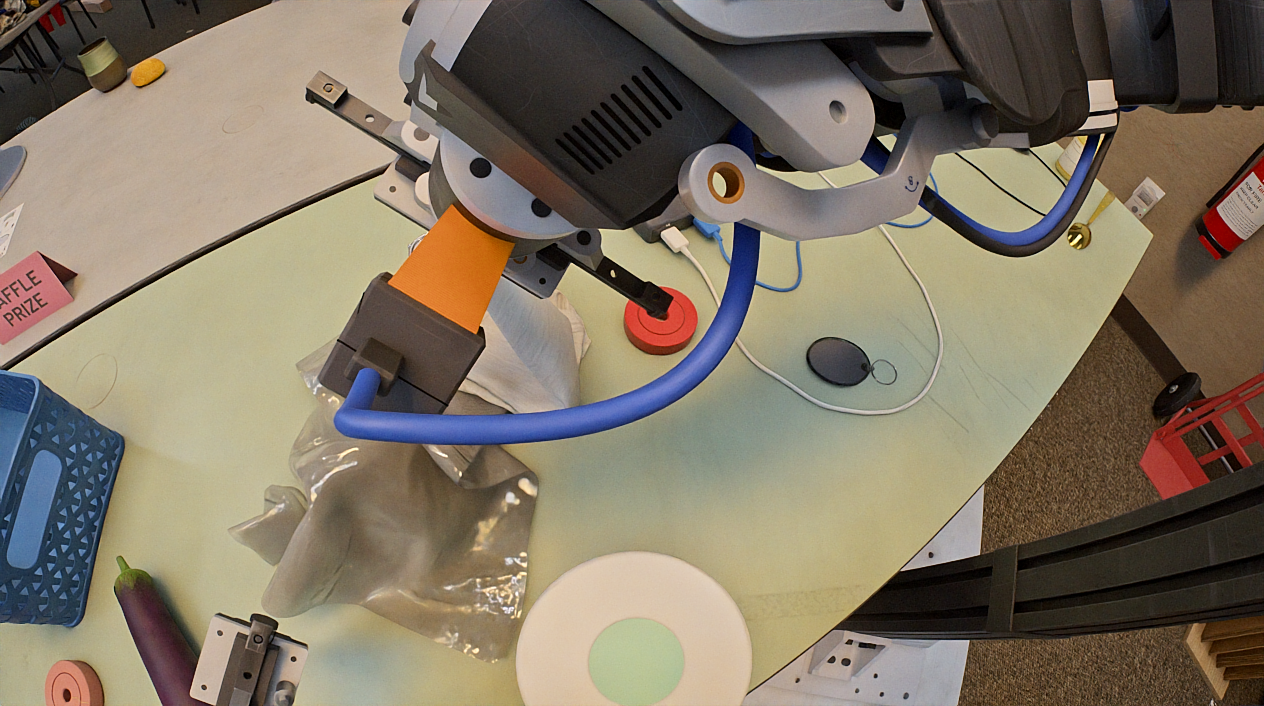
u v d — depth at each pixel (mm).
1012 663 813
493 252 149
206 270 452
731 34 58
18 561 261
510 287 306
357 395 102
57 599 234
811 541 335
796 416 389
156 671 220
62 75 2335
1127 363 1262
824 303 450
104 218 497
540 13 68
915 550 328
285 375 393
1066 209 152
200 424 363
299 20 776
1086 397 1194
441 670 281
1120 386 1214
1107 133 154
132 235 480
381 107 601
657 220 465
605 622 215
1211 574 121
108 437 326
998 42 78
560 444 373
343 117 180
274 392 384
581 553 330
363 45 701
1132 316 1290
